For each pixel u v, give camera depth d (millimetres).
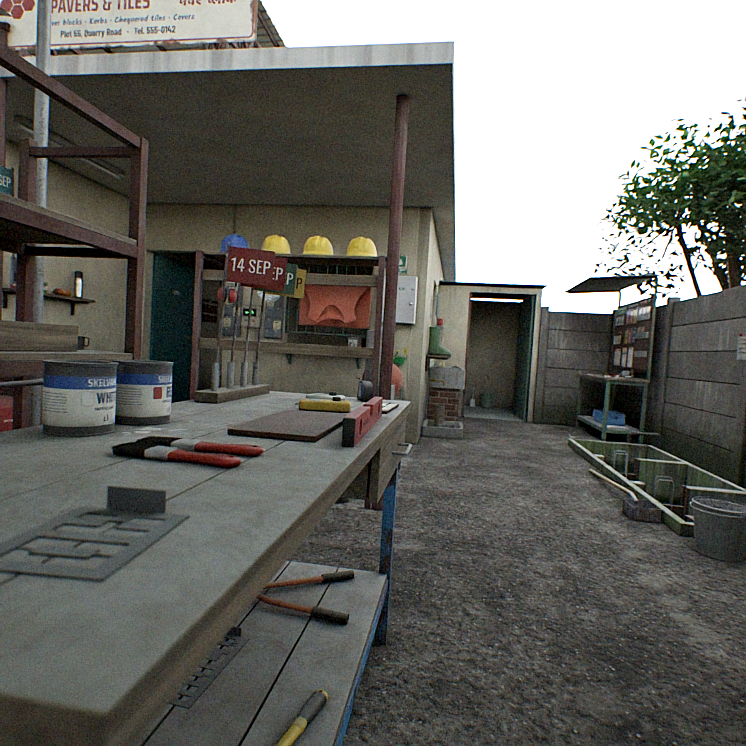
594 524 3270
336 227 5740
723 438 4805
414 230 5602
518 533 3017
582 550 2806
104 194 5499
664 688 1644
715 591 2387
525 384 8397
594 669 1723
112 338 5781
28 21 3237
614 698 1580
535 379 8251
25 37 3245
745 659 1837
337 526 2953
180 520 489
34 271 2036
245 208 5904
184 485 612
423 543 2769
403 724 1417
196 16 3057
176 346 6890
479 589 2263
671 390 6039
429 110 3350
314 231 5783
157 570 385
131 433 917
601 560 2680
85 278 5304
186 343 7139
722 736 1444
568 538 2983
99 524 467
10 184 1886
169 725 1022
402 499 3569
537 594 2248
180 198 5815
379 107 3349
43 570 371
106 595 344
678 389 5851
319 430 998
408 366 5669
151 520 489
